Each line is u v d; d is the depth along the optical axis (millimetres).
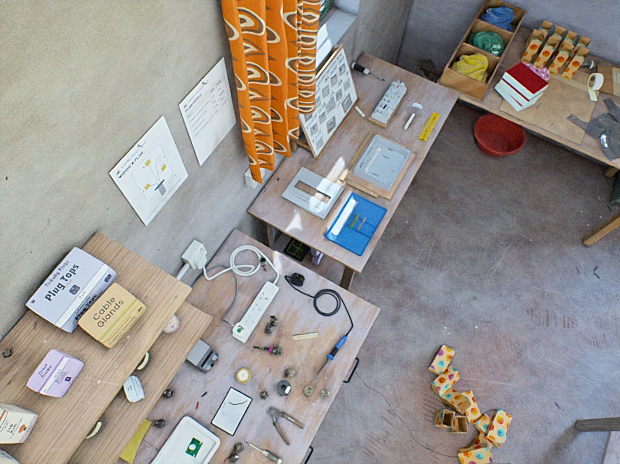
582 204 3153
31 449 926
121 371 1000
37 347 1017
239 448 1592
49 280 1030
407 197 3130
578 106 2496
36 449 926
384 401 2538
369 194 2127
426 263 2917
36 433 939
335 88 2114
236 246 2007
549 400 2566
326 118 2118
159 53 1052
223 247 2003
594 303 2832
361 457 2408
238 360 1791
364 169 2176
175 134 1270
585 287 2878
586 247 3005
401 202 3111
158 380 1277
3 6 683
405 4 2928
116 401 1248
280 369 1781
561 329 2751
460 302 2809
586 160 3323
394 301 2798
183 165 1382
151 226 1391
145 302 1071
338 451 2417
